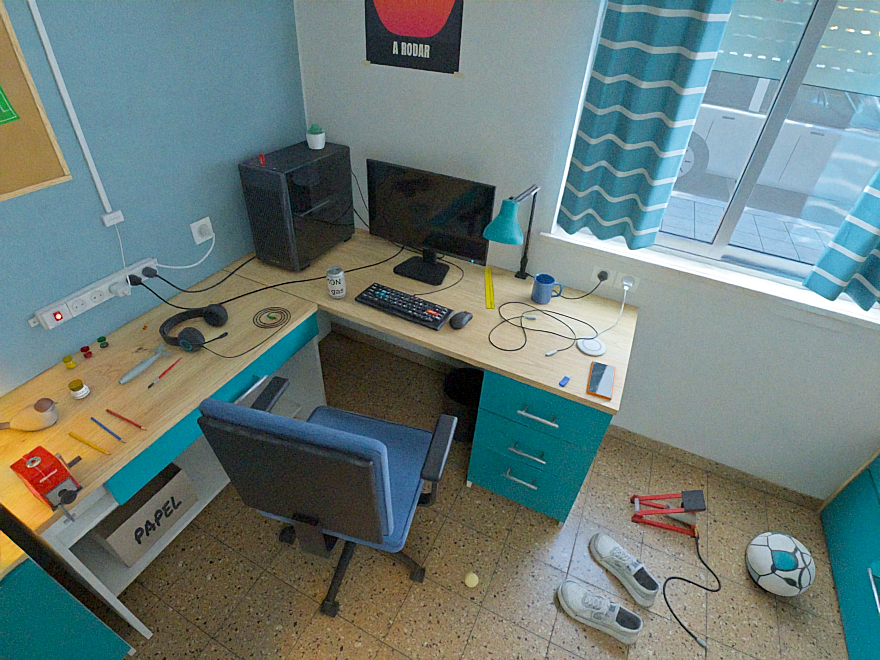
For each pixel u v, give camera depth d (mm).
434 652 1402
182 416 1215
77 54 1124
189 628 1406
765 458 1863
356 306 1649
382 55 1671
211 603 1471
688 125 1293
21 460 919
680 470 2019
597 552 1664
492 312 1668
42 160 1124
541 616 1504
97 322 1402
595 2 1300
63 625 1055
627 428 2109
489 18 1448
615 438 2152
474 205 1615
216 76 1516
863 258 1238
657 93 1284
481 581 1589
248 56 1606
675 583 1611
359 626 1449
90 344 1397
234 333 1485
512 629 1468
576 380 1398
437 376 2431
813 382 1606
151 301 1560
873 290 1280
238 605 1473
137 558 1449
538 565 1645
